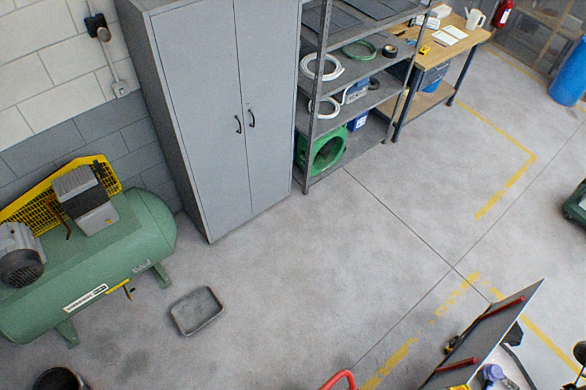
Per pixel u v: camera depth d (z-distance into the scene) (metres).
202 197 2.222
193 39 1.460
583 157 3.565
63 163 1.868
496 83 4.245
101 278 1.899
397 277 2.621
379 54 2.568
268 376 2.164
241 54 1.684
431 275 2.647
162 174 2.449
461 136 3.601
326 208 2.955
